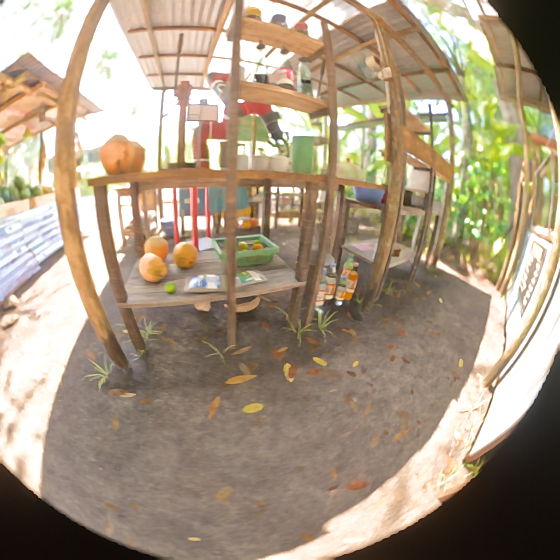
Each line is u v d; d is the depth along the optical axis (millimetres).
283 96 655
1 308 570
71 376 484
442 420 215
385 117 776
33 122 1489
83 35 234
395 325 916
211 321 1073
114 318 967
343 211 1553
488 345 376
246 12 511
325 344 881
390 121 785
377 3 390
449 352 544
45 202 1512
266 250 1068
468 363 389
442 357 542
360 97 2237
